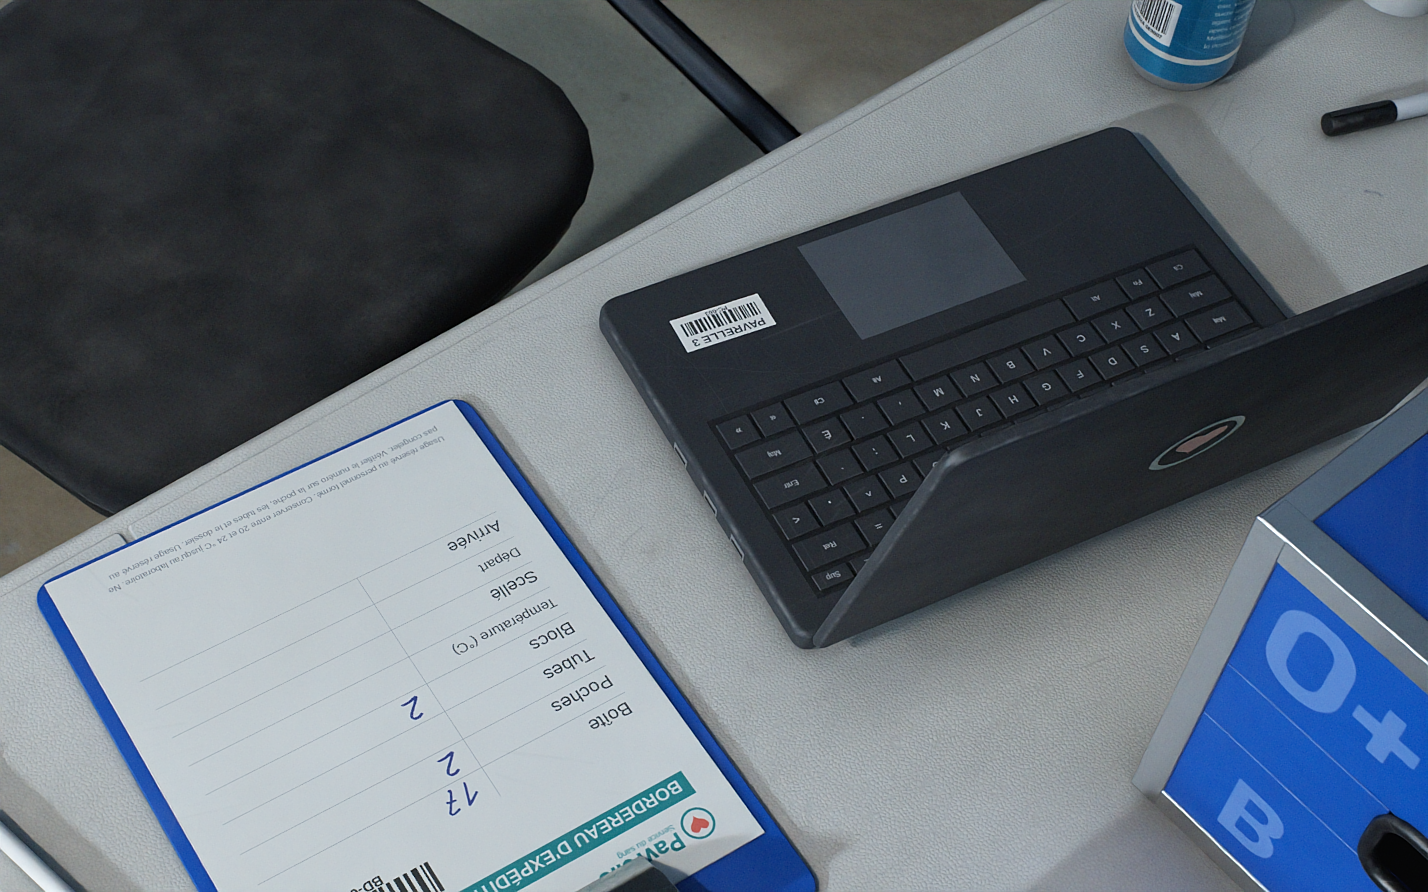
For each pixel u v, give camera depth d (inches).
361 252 59.92
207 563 42.00
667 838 39.30
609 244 47.76
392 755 39.89
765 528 42.75
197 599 41.52
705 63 92.06
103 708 40.10
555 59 92.09
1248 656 36.09
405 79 63.86
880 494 43.33
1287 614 34.73
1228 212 49.44
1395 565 33.68
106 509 56.51
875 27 94.55
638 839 39.25
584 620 41.83
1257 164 50.39
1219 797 38.83
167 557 42.01
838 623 39.56
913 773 40.59
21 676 40.50
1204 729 38.14
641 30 93.43
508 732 40.32
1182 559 43.81
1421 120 51.60
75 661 40.62
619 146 89.42
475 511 43.12
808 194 48.89
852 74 92.78
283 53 64.14
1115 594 43.21
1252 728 37.01
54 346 57.33
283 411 56.61
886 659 41.98
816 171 49.31
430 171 61.83
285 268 59.40
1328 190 50.06
